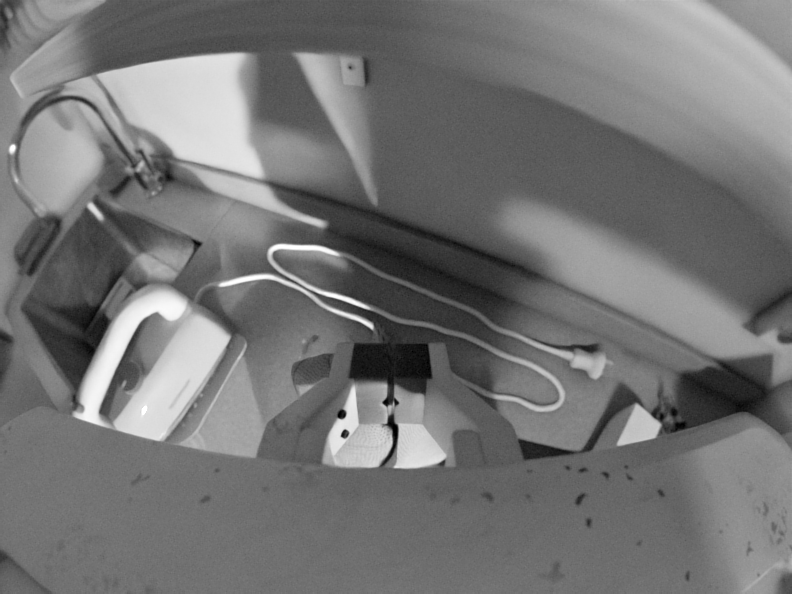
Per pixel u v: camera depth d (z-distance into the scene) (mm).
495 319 430
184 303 352
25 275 497
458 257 415
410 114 276
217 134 412
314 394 74
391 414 130
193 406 379
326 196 447
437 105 256
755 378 300
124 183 581
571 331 420
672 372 384
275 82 294
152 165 477
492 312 435
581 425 364
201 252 490
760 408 298
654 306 326
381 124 300
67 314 604
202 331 360
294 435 63
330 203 445
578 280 363
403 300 445
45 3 115
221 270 473
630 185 227
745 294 226
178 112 393
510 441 61
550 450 352
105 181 598
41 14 134
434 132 283
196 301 389
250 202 525
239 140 407
